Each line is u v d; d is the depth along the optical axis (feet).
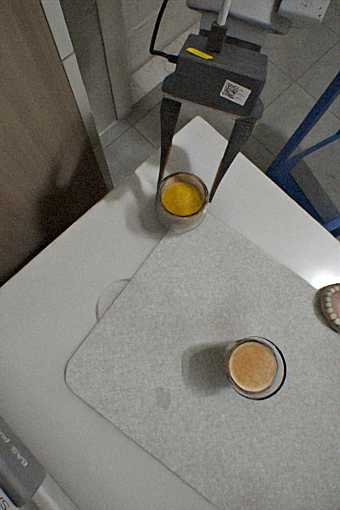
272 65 4.870
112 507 1.200
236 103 0.837
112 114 4.430
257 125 4.661
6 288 1.350
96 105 4.028
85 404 1.269
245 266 1.382
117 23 3.230
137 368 1.288
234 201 1.454
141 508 1.202
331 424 1.265
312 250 1.418
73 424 1.253
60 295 1.350
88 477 1.218
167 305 1.340
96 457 1.232
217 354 1.306
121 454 1.236
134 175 1.466
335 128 4.684
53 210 1.895
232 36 0.950
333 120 4.709
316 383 1.294
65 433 1.246
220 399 1.273
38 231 1.951
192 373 1.289
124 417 1.250
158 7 4.161
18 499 0.646
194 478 1.214
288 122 4.684
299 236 1.429
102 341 1.305
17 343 1.308
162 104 1.138
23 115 1.192
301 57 4.912
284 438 1.250
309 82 4.828
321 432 1.258
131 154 4.519
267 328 1.332
